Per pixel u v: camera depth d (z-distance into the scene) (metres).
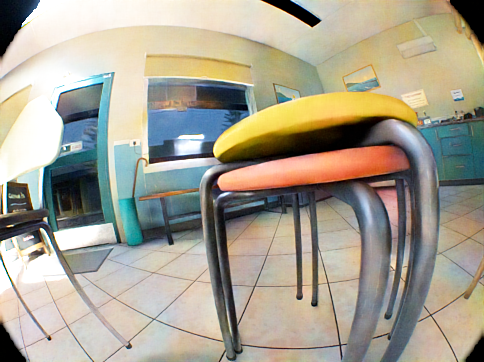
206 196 0.235
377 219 0.069
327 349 0.263
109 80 1.329
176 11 1.385
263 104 2.422
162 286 0.674
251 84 2.288
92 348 0.206
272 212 2.142
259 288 0.619
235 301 0.551
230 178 0.158
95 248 1.244
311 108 0.099
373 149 0.090
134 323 0.395
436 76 1.057
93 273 0.730
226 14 1.672
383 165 0.089
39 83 0.679
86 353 0.172
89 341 0.228
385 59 1.825
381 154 0.088
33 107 0.165
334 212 1.579
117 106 1.425
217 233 0.282
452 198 0.815
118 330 0.337
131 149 1.540
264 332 0.378
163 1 1.109
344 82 2.810
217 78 2.029
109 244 1.389
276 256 0.894
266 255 0.933
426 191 0.058
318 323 0.366
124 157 1.501
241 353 0.307
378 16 1.197
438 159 1.296
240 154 0.193
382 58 1.869
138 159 1.459
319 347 0.279
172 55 1.663
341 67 2.743
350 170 0.095
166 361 0.260
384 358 0.059
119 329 0.343
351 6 1.222
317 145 0.194
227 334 0.250
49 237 0.175
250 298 0.560
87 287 0.557
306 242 1.006
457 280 0.185
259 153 0.206
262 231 1.408
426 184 0.058
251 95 2.397
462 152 0.886
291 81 2.793
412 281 0.063
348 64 2.571
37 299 0.250
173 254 1.099
